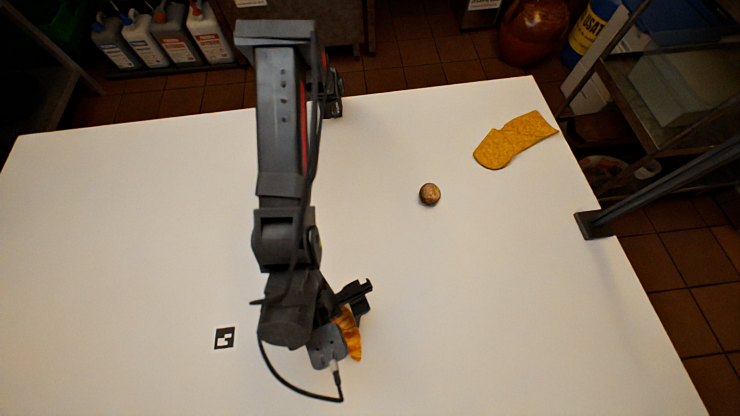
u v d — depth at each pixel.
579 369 0.507
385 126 0.744
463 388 0.498
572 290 0.564
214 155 0.715
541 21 1.550
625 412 0.480
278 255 0.333
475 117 0.752
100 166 0.707
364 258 0.598
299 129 0.336
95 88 1.735
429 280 0.577
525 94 0.783
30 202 0.667
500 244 0.606
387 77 1.819
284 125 0.331
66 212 0.655
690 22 1.206
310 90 0.435
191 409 0.492
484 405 0.487
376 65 1.867
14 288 0.584
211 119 0.764
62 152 0.727
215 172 0.694
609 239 0.606
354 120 0.755
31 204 0.665
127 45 1.760
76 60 1.936
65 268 0.600
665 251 1.318
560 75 1.801
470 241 0.610
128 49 1.763
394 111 0.765
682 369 0.504
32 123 1.447
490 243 0.607
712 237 1.342
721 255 1.306
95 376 0.515
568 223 0.623
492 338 0.530
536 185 0.664
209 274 0.589
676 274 1.274
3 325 0.554
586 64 1.532
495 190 0.660
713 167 0.396
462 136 0.727
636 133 0.998
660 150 0.930
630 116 1.013
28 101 1.508
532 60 1.742
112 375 0.515
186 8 1.727
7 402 0.501
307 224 0.341
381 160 0.700
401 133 0.734
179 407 0.493
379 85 1.791
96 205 0.661
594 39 1.607
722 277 1.265
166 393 0.502
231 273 0.589
